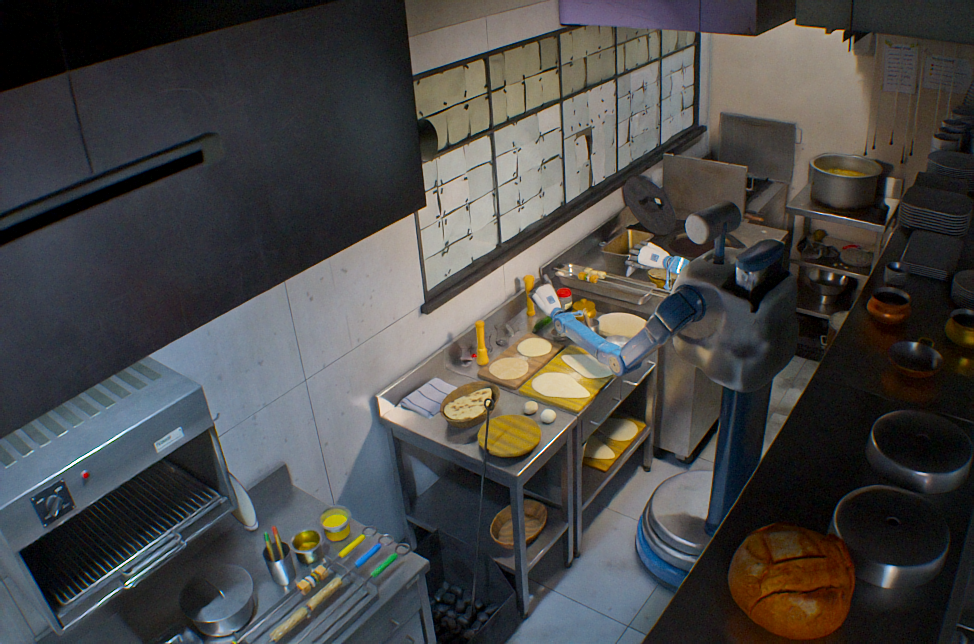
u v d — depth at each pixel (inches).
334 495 126.38
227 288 59.22
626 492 156.64
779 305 106.99
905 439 66.77
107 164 48.75
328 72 61.87
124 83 48.22
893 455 65.34
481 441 118.67
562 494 132.22
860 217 180.51
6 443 71.99
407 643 103.33
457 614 129.96
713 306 110.19
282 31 57.22
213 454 83.75
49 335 48.20
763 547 55.47
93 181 32.30
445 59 122.36
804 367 188.94
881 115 183.45
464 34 124.46
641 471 161.77
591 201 168.31
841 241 202.16
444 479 147.20
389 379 130.67
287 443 115.08
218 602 90.68
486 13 127.50
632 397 159.55
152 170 34.45
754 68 199.55
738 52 200.38
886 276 95.18
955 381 77.41
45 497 66.80
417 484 144.43
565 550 138.35
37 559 79.20
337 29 61.41
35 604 72.27
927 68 171.22
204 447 84.58
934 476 62.85
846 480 66.64
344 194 66.71
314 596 92.75
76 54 52.29
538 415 126.17
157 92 50.33
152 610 95.00
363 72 64.88
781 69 195.01
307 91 60.67
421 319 133.67
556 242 163.49
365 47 64.32
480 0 125.46
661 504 137.04
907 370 76.59
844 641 51.88
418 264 129.52
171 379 80.43
